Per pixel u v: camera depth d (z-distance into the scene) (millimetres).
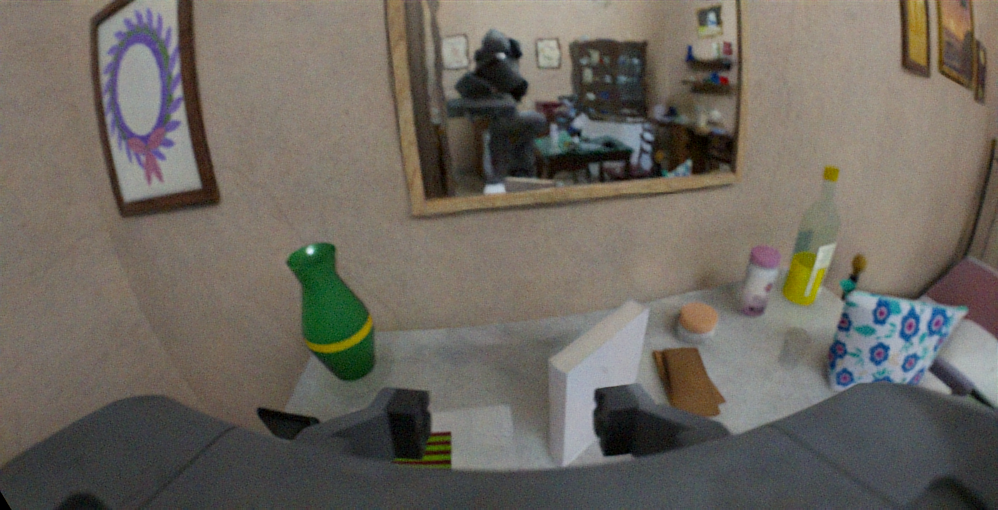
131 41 345
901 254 820
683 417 71
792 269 544
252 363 628
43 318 217
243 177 489
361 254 562
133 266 506
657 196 587
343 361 430
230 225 513
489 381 475
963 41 528
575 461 336
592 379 301
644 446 76
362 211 537
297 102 464
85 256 382
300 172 502
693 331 488
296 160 494
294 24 422
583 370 283
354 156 505
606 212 585
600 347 292
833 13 493
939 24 498
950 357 428
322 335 410
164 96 401
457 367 505
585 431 333
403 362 514
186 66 386
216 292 555
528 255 596
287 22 419
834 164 620
